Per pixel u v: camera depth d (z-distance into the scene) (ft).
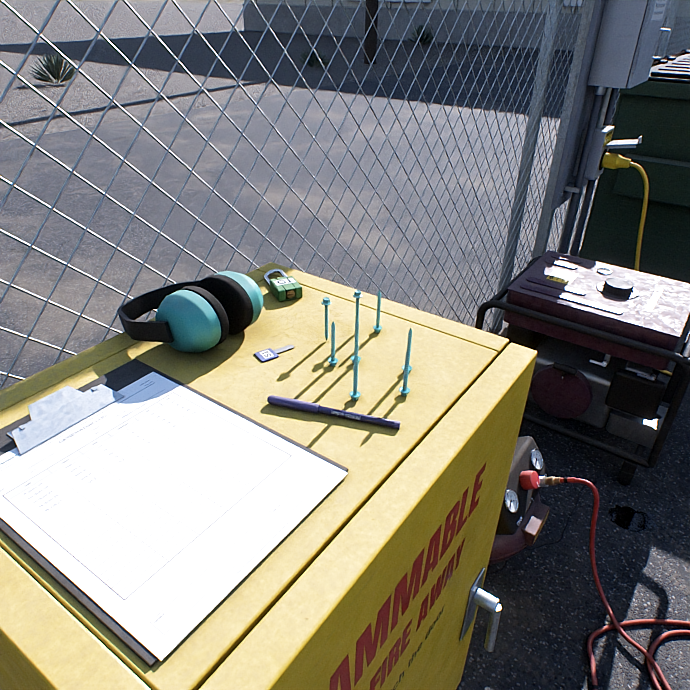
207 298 2.191
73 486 1.663
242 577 1.411
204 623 1.322
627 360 5.689
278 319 2.558
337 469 1.738
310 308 2.652
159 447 1.810
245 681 1.219
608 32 6.266
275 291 2.708
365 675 1.797
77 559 1.450
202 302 2.172
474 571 2.826
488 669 4.168
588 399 5.702
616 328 5.255
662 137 8.364
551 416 6.697
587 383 5.666
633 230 9.137
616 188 8.719
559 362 5.897
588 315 5.358
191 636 1.295
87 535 1.515
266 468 1.737
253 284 2.364
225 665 1.247
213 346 2.278
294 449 1.812
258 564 1.461
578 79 6.458
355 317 2.423
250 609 1.354
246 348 2.346
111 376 2.143
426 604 2.177
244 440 1.844
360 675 1.745
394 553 1.633
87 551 1.471
